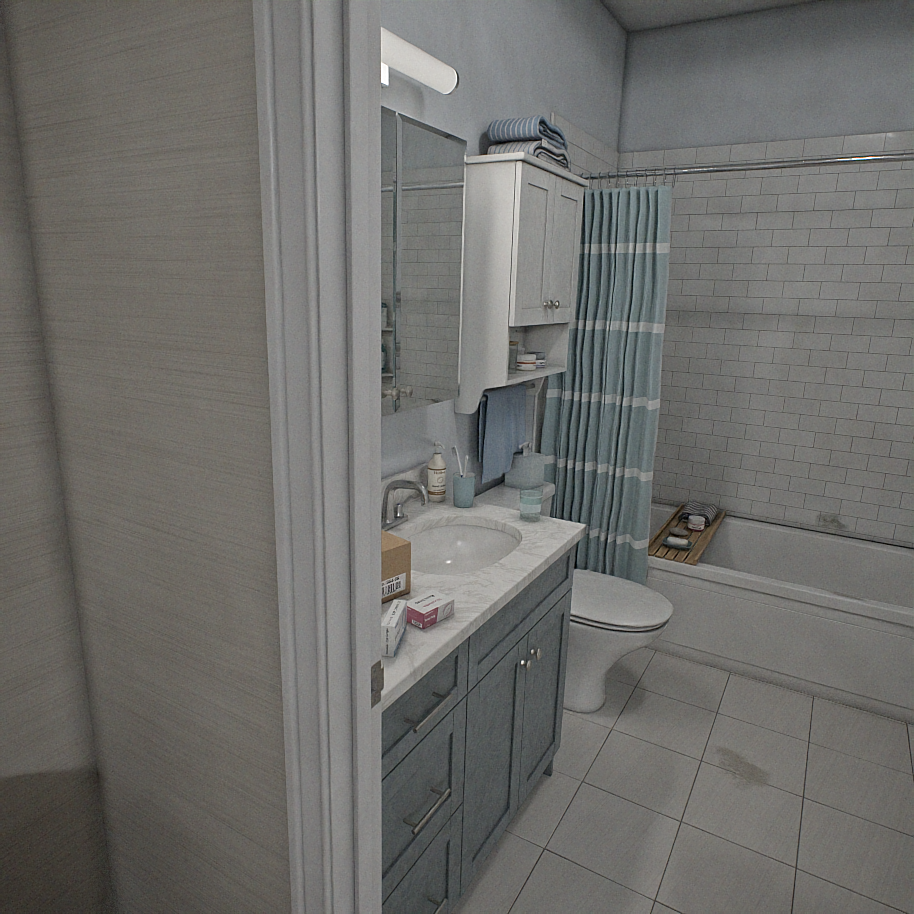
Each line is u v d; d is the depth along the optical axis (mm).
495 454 2451
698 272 3222
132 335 954
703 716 2452
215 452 912
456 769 1436
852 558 3046
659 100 3168
